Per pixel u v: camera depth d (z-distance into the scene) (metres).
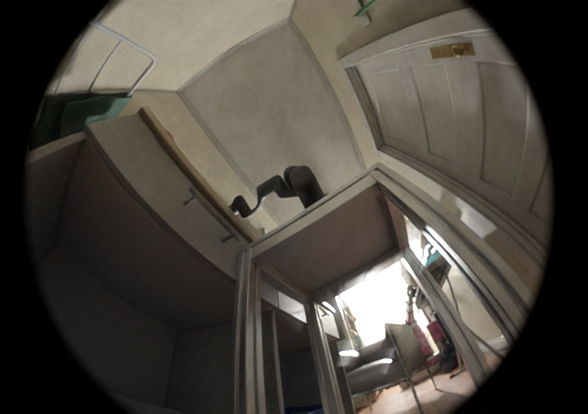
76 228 0.240
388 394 1.198
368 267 0.498
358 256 0.482
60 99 0.135
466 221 0.770
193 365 0.376
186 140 1.422
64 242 0.255
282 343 0.665
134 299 0.402
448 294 1.257
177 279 0.346
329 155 2.288
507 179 0.425
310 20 1.082
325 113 1.994
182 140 1.357
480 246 0.121
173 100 1.456
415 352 0.829
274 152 2.191
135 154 0.250
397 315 4.078
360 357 1.194
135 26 0.399
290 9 1.128
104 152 0.184
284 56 1.594
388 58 0.799
